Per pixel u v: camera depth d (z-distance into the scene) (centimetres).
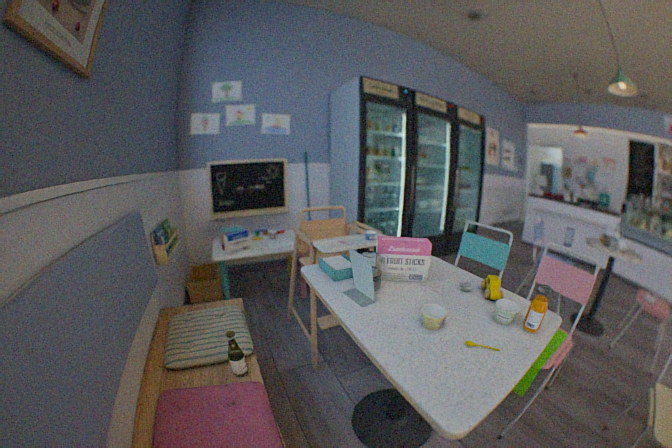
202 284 189.6
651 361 50.4
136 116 90.6
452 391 36.7
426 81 301.8
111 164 68.6
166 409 48.7
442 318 55.0
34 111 20.6
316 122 255.2
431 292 75.2
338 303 70.5
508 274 242.0
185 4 135.0
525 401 84.4
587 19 83.6
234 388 62.7
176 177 200.4
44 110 24.2
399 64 276.8
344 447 80.1
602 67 142.6
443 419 30.9
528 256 293.5
